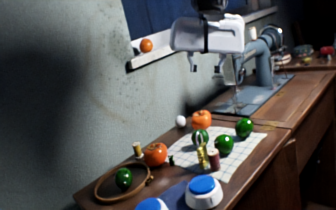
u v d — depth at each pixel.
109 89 0.880
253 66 1.520
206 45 0.616
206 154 0.687
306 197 1.367
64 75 0.773
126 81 0.926
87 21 0.816
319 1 1.962
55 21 0.747
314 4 1.999
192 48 0.614
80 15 0.799
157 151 0.735
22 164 0.699
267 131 0.760
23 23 0.687
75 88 0.798
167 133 0.969
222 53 0.636
